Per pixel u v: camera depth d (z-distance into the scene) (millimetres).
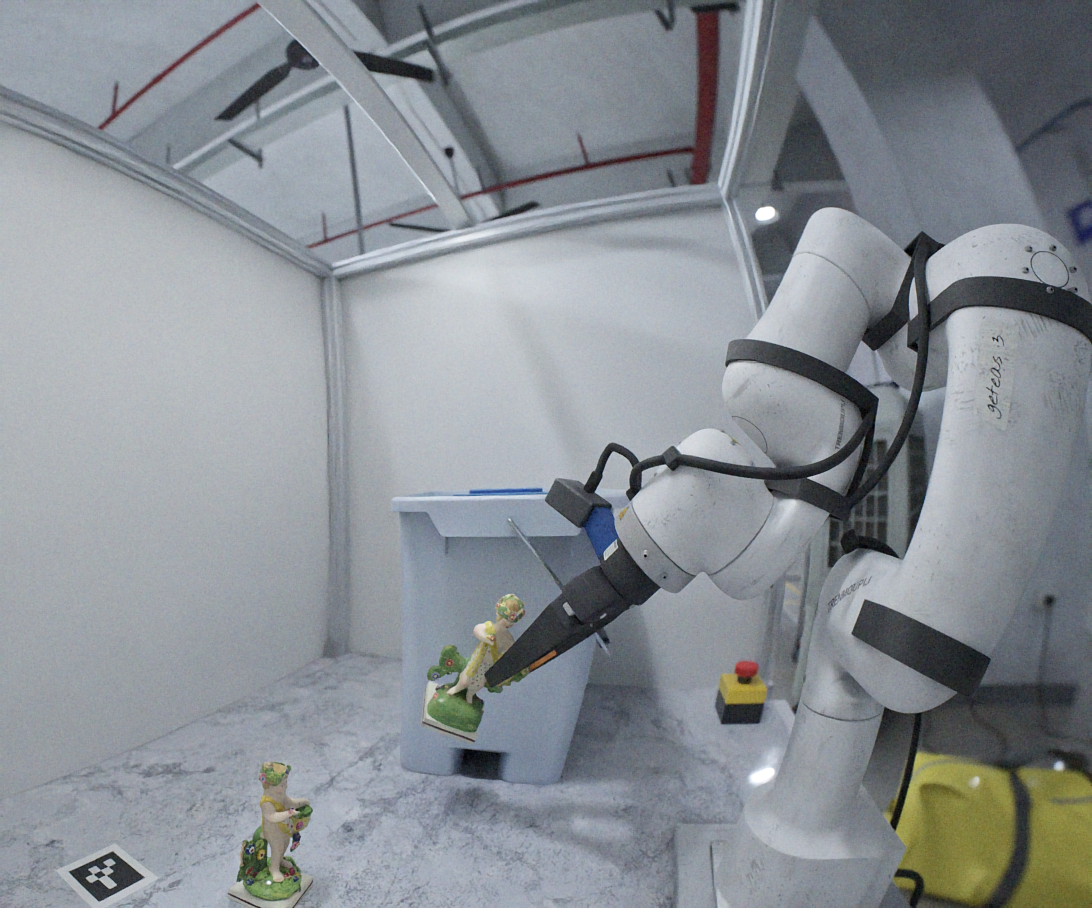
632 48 2404
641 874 235
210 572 719
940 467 63
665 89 2698
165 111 4161
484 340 808
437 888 305
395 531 921
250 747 597
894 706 69
